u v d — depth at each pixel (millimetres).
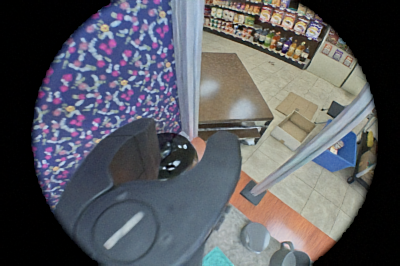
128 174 103
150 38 238
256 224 363
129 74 255
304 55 2443
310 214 1114
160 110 378
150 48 251
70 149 254
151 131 128
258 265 322
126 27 198
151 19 216
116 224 54
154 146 140
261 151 1464
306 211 1129
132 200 62
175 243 51
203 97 1231
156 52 265
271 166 1369
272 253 340
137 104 313
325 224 1060
